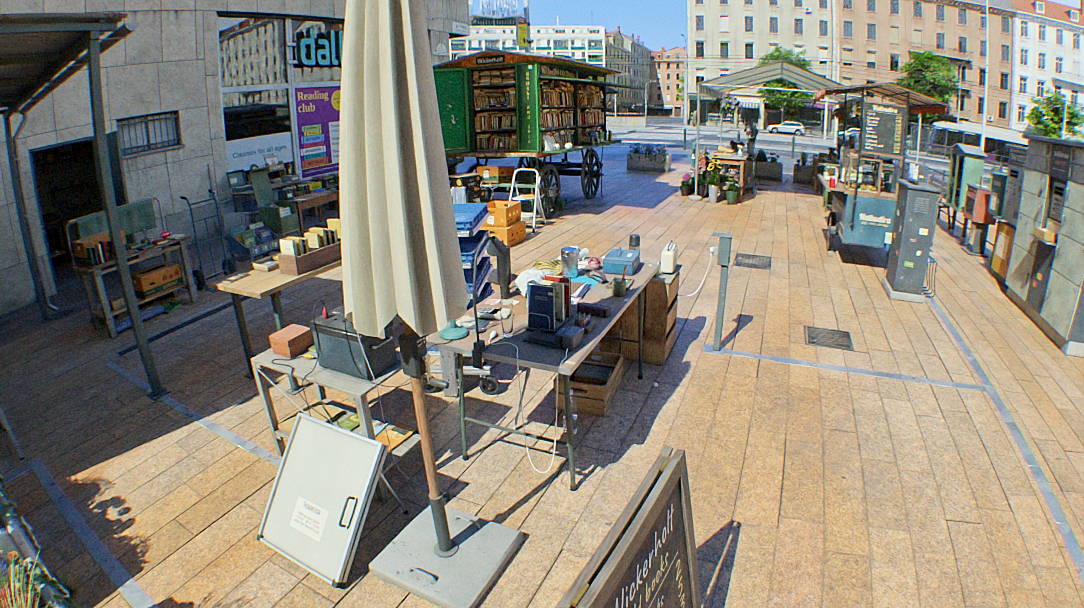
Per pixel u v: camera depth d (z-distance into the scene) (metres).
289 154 9.775
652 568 1.039
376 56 1.237
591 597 0.808
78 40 2.442
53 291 5.532
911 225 4.371
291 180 8.635
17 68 2.604
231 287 3.002
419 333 1.463
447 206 1.455
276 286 2.986
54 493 2.040
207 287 5.439
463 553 1.958
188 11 6.692
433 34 12.906
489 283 3.622
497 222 6.566
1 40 1.925
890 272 4.842
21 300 5.049
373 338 2.195
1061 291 3.368
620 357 3.271
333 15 9.701
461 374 2.446
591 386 2.954
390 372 2.286
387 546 1.977
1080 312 3.092
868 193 5.251
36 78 2.958
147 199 4.730
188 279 4.892
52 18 1.962
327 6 9.484
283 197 6.467
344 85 1.309
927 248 4.362
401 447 2.463
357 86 1.278
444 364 3.151
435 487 1.839
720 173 10.985
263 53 8.699
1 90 2.991
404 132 1.342
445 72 7.330
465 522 2.129
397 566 1.876
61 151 7.784
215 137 7.864
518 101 7.313
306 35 9.338
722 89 11.367
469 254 2.956
